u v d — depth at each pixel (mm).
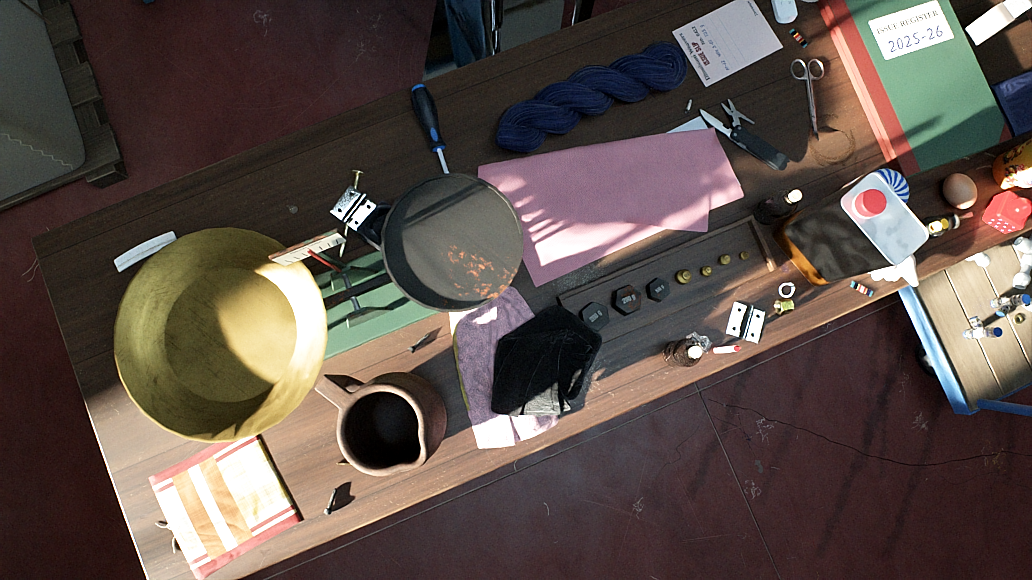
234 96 1842
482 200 774
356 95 1856
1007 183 926
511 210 771
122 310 718
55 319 1749
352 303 801
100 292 876
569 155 911
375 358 879
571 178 916
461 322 853
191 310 749
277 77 1854
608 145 913
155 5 1867
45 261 878
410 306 873
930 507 1775
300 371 731
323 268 891
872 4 943
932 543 1763
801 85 949
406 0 1896
